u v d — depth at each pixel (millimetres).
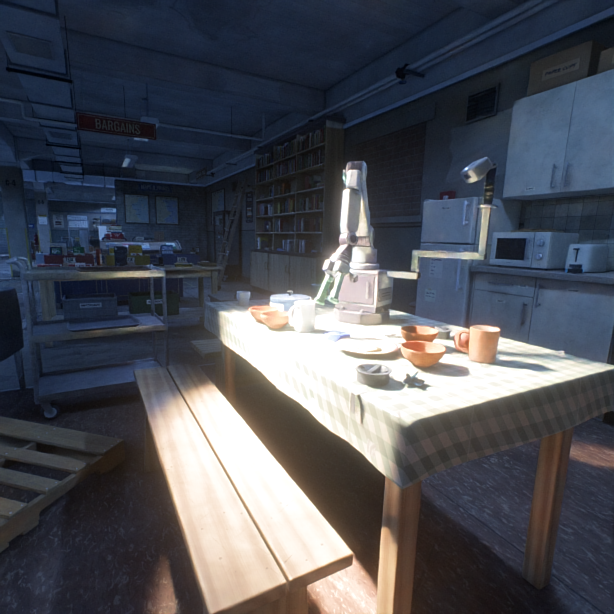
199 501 952
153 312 2879
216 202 11340
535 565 1258
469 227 3110
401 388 912
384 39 4387
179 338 4230
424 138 4269
